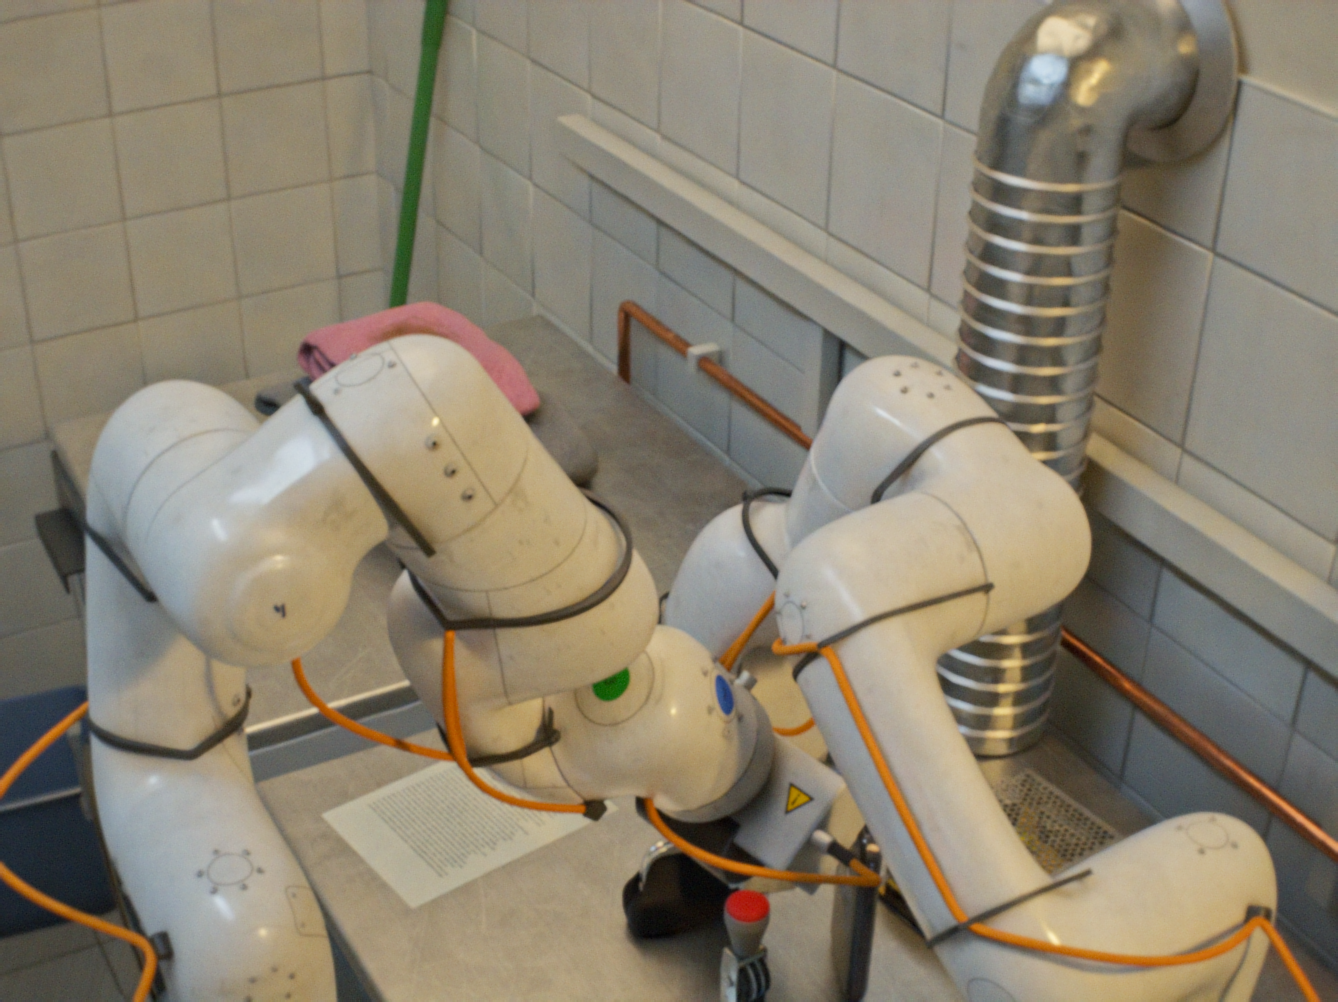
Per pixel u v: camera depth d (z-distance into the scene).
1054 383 1.235
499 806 1.350
